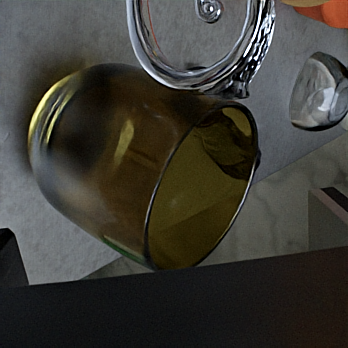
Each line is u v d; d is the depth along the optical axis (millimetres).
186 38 284
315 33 432
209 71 142
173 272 67
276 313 56
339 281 60
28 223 239
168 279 66
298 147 505
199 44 296
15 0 184
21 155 219
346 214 108
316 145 551
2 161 211
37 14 196
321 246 124
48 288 67
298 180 726
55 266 267
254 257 819
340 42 493
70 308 62
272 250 791
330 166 686
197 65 303
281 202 755
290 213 750
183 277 66
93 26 223
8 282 121
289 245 767
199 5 145
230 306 58
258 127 408
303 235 746
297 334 52
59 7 203
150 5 248
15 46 194
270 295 59
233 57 137
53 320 60
